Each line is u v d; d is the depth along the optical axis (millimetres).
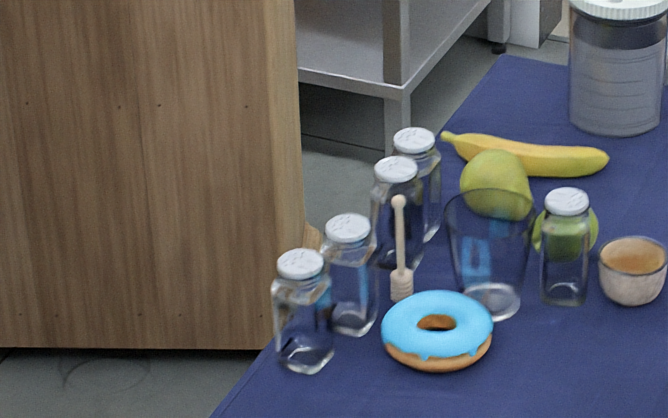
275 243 2935
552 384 1678
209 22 2732
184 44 2751
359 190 3541
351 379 1682
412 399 1659
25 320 3011
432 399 1659
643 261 1796
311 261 1651
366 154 3650
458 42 4039
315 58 3554
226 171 2866
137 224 2915
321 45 3597
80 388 3033
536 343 1729
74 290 2980
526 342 1730
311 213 3473
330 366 1697
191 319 3011
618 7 1951
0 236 2926
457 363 1679
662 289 1802
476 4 3749
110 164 2858
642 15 1959
